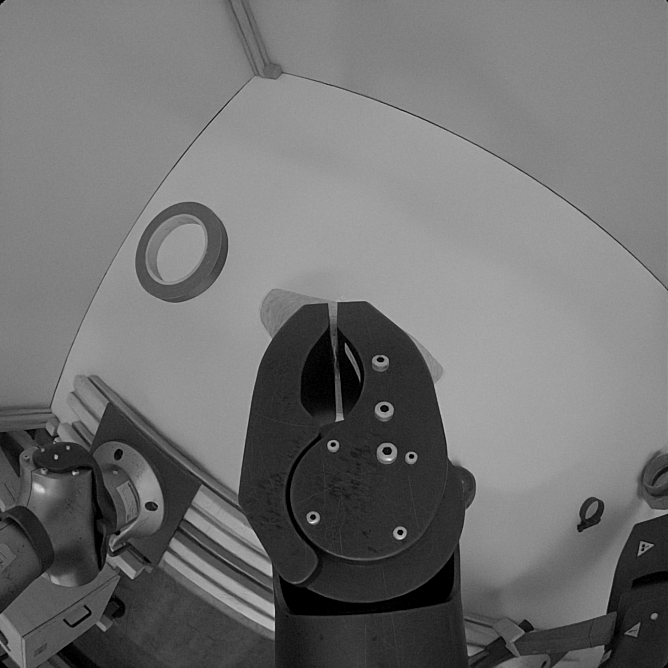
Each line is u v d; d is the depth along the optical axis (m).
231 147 0.367
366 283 0.331
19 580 0.091
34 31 0.101
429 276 0.326
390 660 0.057
